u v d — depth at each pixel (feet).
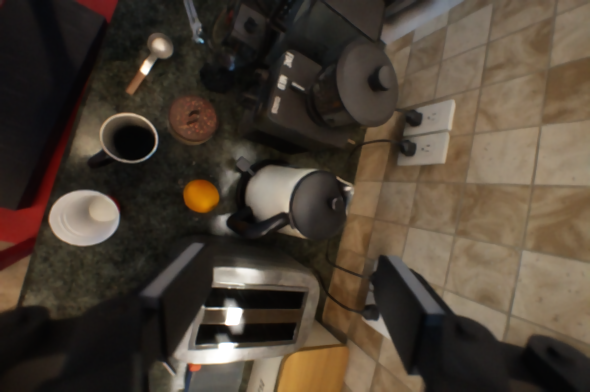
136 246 1.476
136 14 1.405
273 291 1.558
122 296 0.192
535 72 1.281
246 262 1.264
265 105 1.260
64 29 2.590
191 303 0.261
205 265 0.298
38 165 2.595
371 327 1.771
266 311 1.267
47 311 0.168
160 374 1.574
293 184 1.265
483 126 1.456
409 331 0.225
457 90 1.665
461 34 1.741
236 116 1.749
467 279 1.323
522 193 1.207
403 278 0.260
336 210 1.257
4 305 3.152
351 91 0.978
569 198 1.050
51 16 2.527
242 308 1.206
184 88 1.565
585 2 1.158
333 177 1.326
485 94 1.491
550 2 1.292
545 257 1.070
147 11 1.432
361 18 1.184
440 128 1.649
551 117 1.176
